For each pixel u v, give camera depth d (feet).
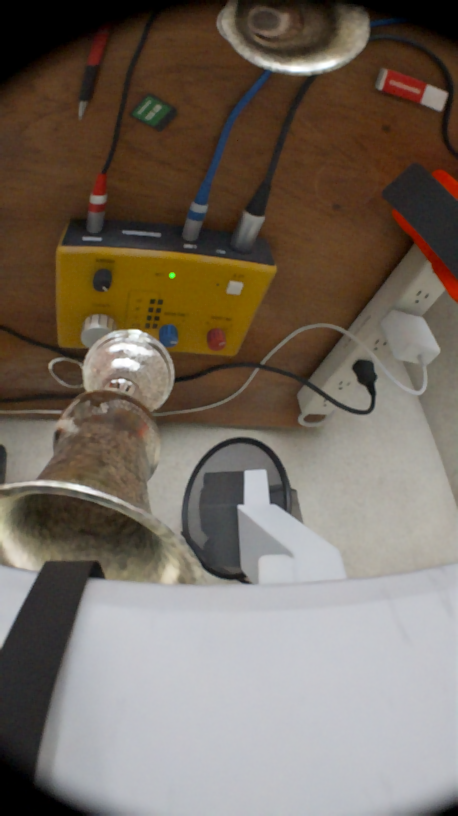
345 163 0.928
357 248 1.234
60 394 1.643
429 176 0.796
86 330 1.054
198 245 1.000
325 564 0.201
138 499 0.308
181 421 2.046
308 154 0.894
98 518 0.403
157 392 0.636
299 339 1.630
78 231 0.886
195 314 1.171
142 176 0.872
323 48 0.357
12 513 0.274
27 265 1.017
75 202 0.883
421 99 0.687
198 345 1.301
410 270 1.240
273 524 0.239
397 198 0.874
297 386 1.944
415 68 0.618
